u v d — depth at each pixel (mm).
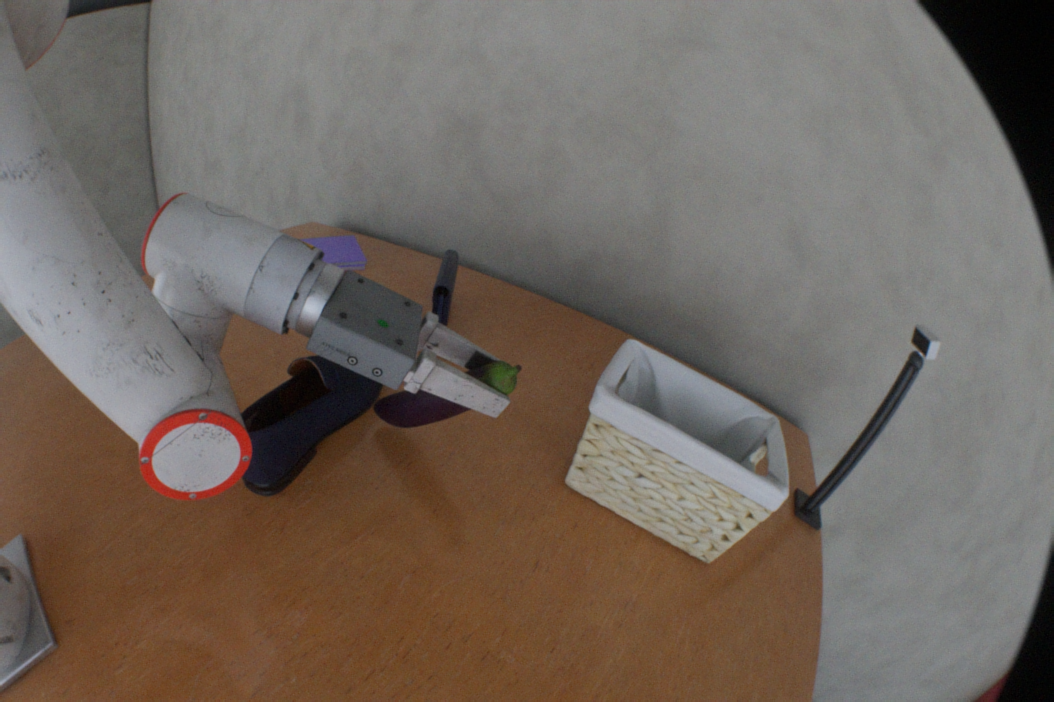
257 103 1222
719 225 577
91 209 139
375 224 1174
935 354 188
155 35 1457
